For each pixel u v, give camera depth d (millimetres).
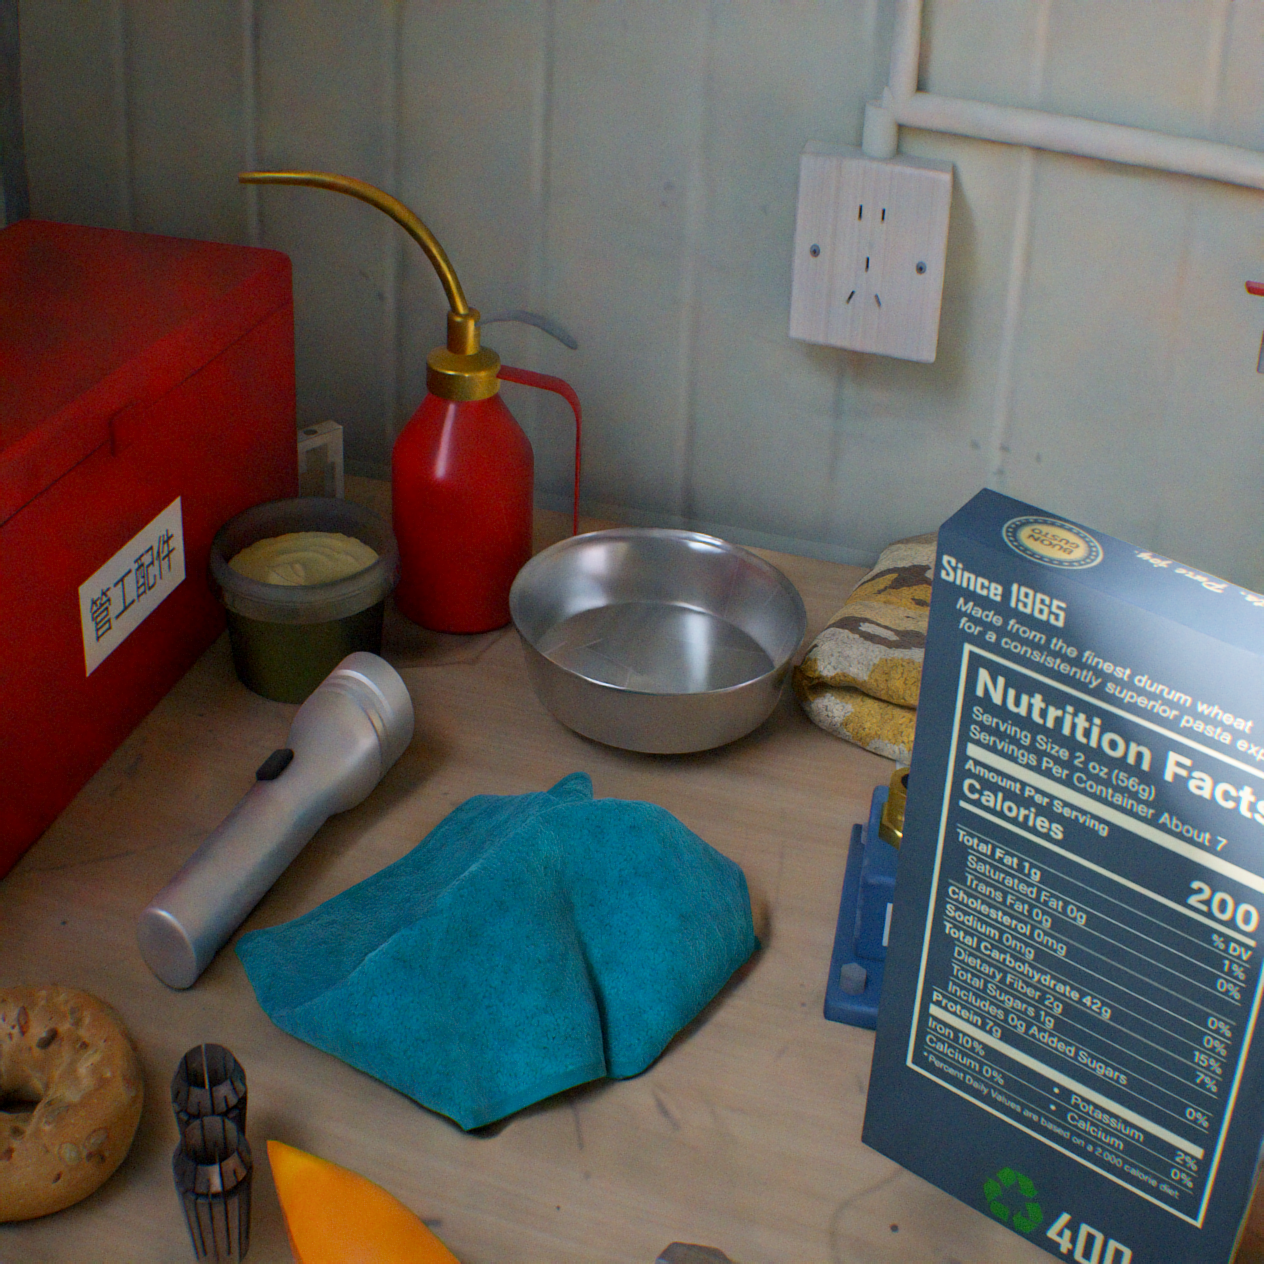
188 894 574
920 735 477
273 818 616
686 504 938
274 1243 486
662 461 932
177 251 808
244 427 785
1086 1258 490
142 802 673
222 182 937
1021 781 459
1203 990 438
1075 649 436
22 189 970
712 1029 582
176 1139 518
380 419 968
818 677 742
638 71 853
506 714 750
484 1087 535
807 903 646
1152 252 818
